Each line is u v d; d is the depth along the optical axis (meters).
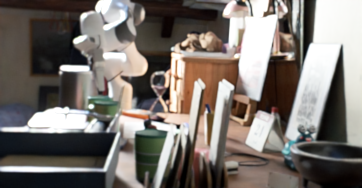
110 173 0.662
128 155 1.352
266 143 1.617
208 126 1.529
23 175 0.580
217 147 0.878
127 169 1.203
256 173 1.228
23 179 0.581
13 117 3.873
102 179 0.594
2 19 4.389
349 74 1.426
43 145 0.832
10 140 0.824
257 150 1.505
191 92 2.240
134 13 2.316
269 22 1.984
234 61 2.243
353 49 1.406
